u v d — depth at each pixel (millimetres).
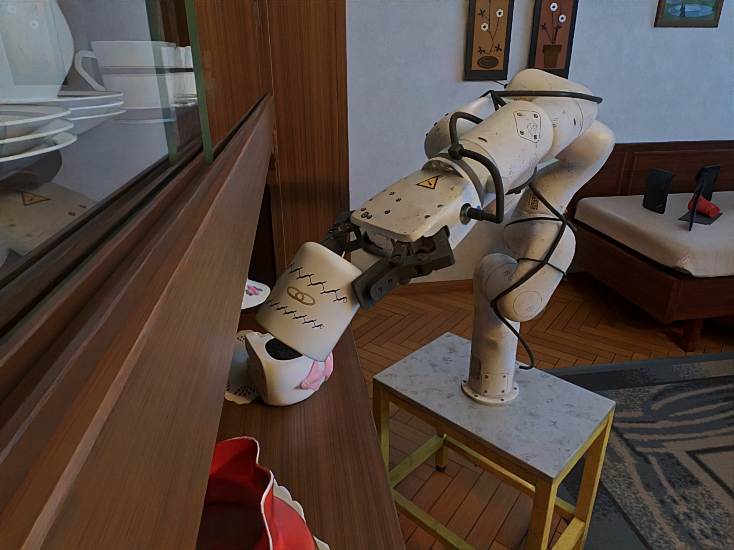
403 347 2160
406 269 431
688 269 1810
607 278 2272
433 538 1284
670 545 1254
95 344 84
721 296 1942
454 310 2486
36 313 90
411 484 1451
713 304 1951
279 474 651
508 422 1004
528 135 521
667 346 2155
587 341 2198
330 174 1008
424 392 1098
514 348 1032
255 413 766
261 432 726
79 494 63
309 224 1041
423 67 2260
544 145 538
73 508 61
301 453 686
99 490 69
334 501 609
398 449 1584
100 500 69
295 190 1010
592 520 1324
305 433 723
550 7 2217
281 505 447
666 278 1906
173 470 106
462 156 487
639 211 2279
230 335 224
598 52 2353
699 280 1898
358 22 2151
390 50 2213
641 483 1440
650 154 2529
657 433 1636
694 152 2561
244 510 495
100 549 68
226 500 438
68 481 61
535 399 1072
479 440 968
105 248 122
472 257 2659
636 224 2118
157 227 157
